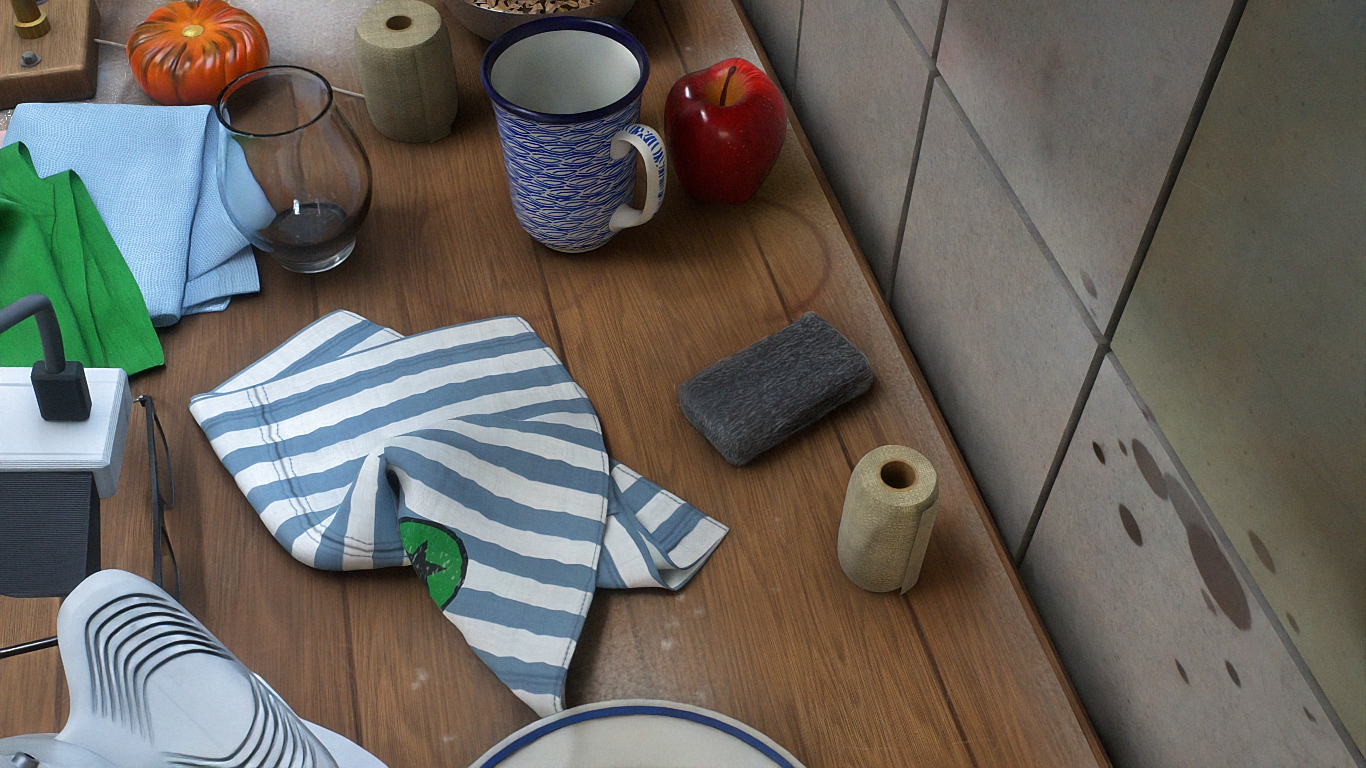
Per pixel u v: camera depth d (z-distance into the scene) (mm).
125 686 336
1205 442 494
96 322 736
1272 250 434
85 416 349
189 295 766
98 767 318
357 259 796
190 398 712
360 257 797
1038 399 630
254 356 744
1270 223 432
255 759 337
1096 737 604
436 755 592
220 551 660
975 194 659
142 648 337
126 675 337
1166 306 503
